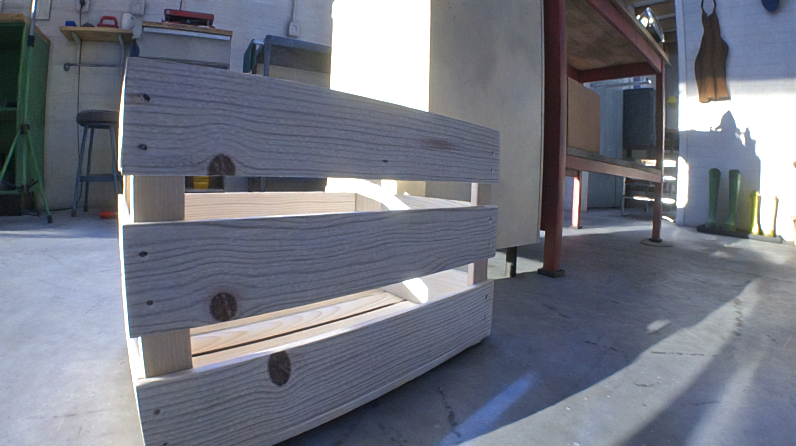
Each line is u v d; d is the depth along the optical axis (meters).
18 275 0.588
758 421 0.284
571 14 1.318
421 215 0.427
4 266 0.619
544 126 0.999
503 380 0.454
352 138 0.347
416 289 0.679
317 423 0.333
